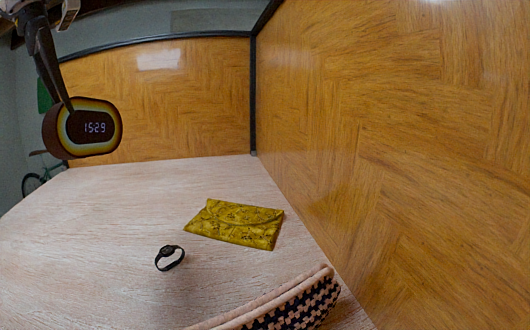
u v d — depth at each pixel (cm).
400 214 21.6
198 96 99.7
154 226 49.9
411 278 18.4
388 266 22.9
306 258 41.3
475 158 11.6
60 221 42.8
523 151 6.6
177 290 31.3
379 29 20.8
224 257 41.4
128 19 119.0
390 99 22.0
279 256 42.2
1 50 55.2
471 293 9.7
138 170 90.0
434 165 16.6
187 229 48.9
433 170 16.7
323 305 21.4
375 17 20.7
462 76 11.6
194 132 105.5
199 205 62.5
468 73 10.9
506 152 8.3
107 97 85.2
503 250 7.7
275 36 63.6
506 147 8.3
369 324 23.7
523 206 6.4
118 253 37.5
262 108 91.5
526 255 5.1
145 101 92.6
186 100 98.7
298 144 54.1
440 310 12.8
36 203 48.0
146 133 98.3
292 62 52.1
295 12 45.1
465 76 11.3
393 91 21.3
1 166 81.7
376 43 22.1
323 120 39.9
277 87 67.4
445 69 13.3
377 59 22.8
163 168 93.4
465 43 10.1
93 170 87.6
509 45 5.8
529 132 5.9
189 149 107.8
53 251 30.6
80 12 93.3
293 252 43.3
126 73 84.4
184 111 100.3
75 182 71.5
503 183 8.6
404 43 17.6
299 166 54.5
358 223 30.5
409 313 17.2
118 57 79.8
